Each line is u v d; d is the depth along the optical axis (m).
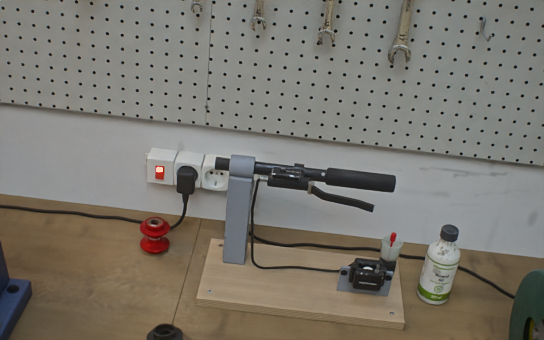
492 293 1.318
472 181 1.351
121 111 1.300
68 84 1.279
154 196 1.422
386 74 1.225
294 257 1.326
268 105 1.272
